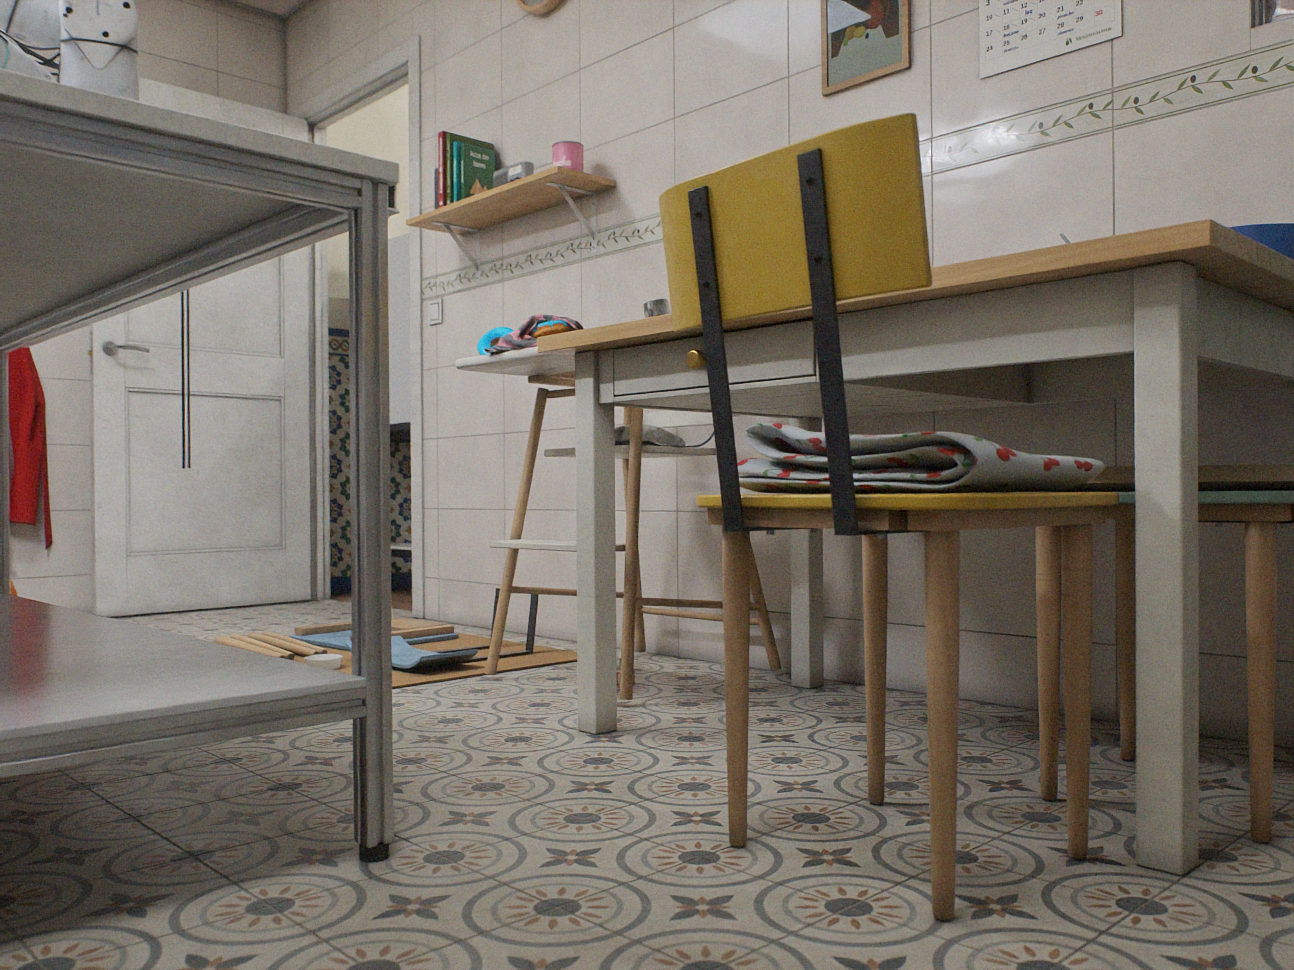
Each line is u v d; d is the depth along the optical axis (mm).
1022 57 2184
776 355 1681
